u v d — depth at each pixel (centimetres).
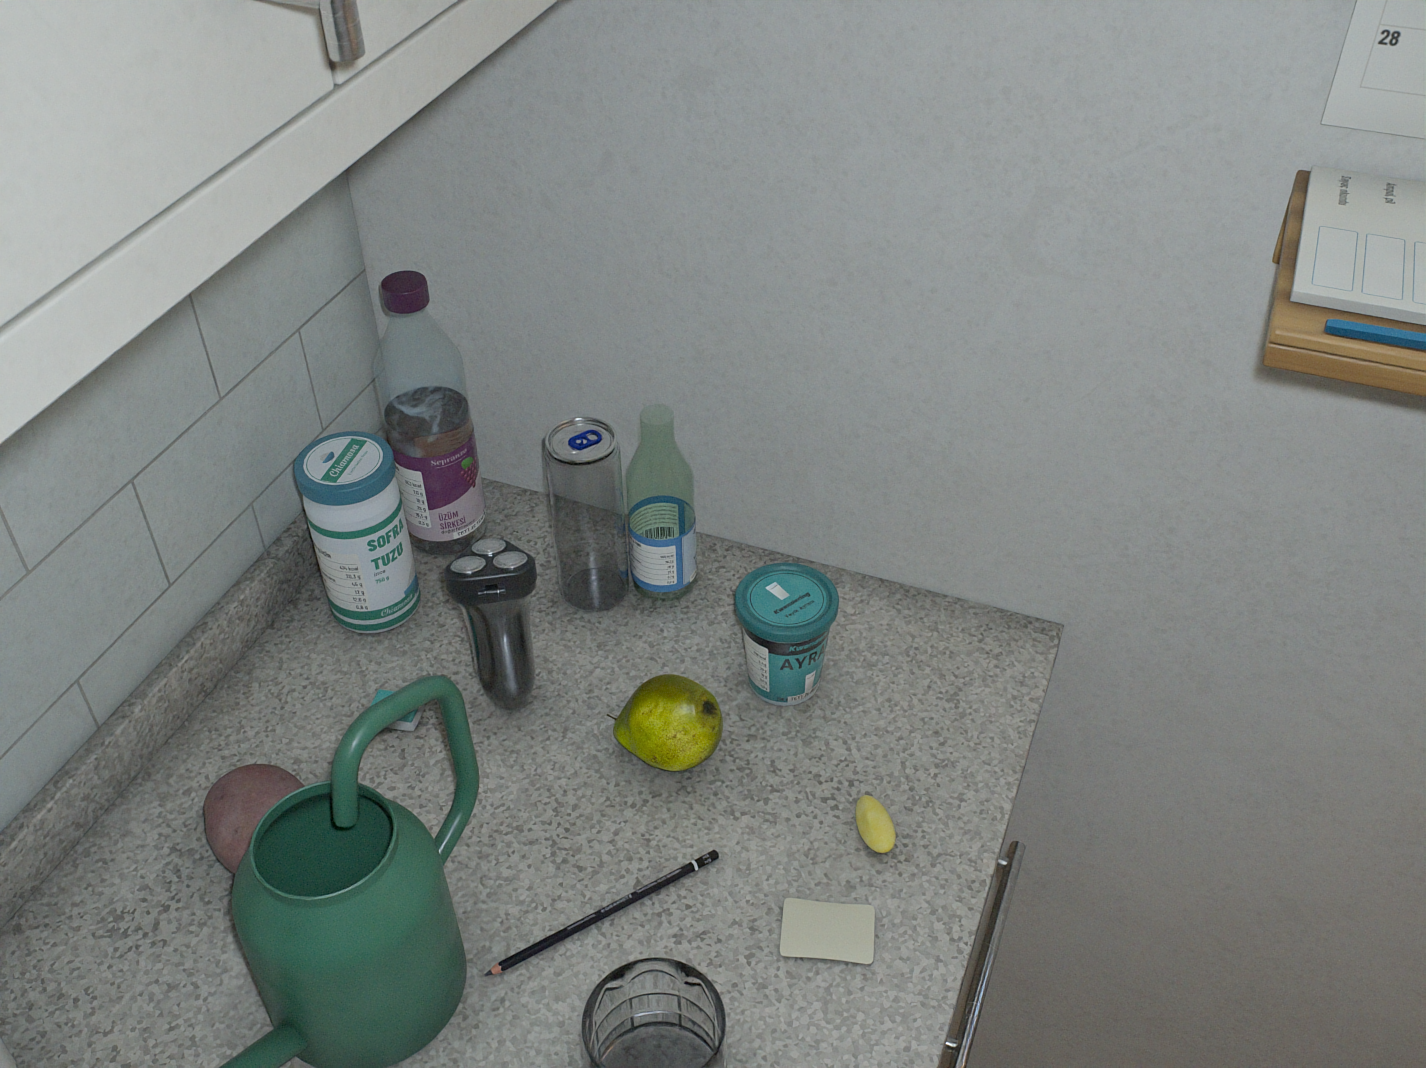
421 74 57.7
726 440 113.9
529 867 95.6
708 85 94.6
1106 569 107.6
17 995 88.8
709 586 116.3
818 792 100.1
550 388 117.7
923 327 100.2
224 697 107.7
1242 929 127.5
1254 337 91.2
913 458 107.9
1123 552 106.0
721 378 110.1
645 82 96.3
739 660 109.9
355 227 113.9
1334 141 81.8
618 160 101.1
